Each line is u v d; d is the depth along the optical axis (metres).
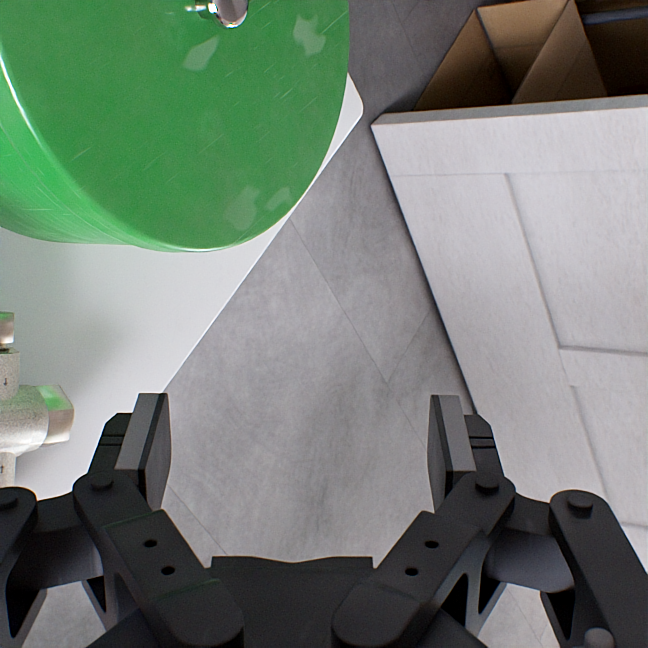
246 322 1.700
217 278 0.584
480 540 0.211
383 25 1.927
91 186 0.403
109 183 0.410
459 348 2.164
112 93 0.407
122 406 0.538
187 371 1.607
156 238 0.430
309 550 1.867
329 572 0.205
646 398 2.001
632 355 1.933
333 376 1.885
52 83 0.387
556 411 2.133
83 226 0.437
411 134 1.867
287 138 0.486
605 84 2.413
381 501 2.027
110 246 0.525
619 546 0.212
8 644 0.213
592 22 2.127
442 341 2.156
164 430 0.265
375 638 0.177
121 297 0.532
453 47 2.103
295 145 0.491
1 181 0.424
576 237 1.841
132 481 0.230
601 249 1.830
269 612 0.195
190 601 0.185
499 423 2.251
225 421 1.679
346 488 1.938
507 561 0.229
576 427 2.133
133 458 0.240
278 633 0.190
